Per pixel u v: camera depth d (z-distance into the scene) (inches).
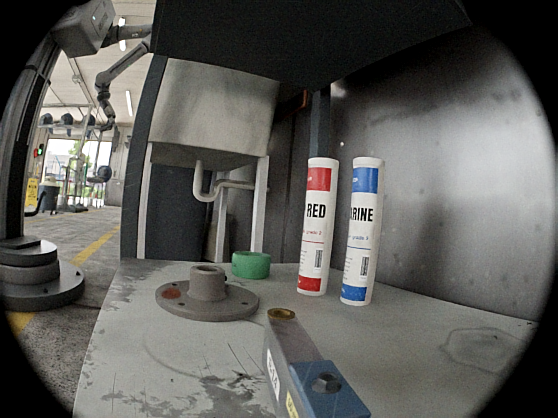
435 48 17.73
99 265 42.14
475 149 15.47
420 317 12.88
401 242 22.23
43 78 22.46
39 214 103.82
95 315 22.43
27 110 21.06
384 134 24.83
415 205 21.12
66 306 21.69
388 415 5.02
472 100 15.17
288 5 14.85
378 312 14.20
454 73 16.38
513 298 11.26
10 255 17.35
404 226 22.09
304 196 37.84
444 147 18.32
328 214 17.57
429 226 19.57
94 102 276.85
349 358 8.82
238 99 33.95
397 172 23.22
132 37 32.89
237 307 12.73
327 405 3.42
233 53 22.56
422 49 19.22
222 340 9.78
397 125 23.20
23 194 24.21
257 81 34.80
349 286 15.85
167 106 29.97
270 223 46.91
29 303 16.45
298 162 40.04
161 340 8.74
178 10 15.02
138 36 33.08
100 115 331.38
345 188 30.07
